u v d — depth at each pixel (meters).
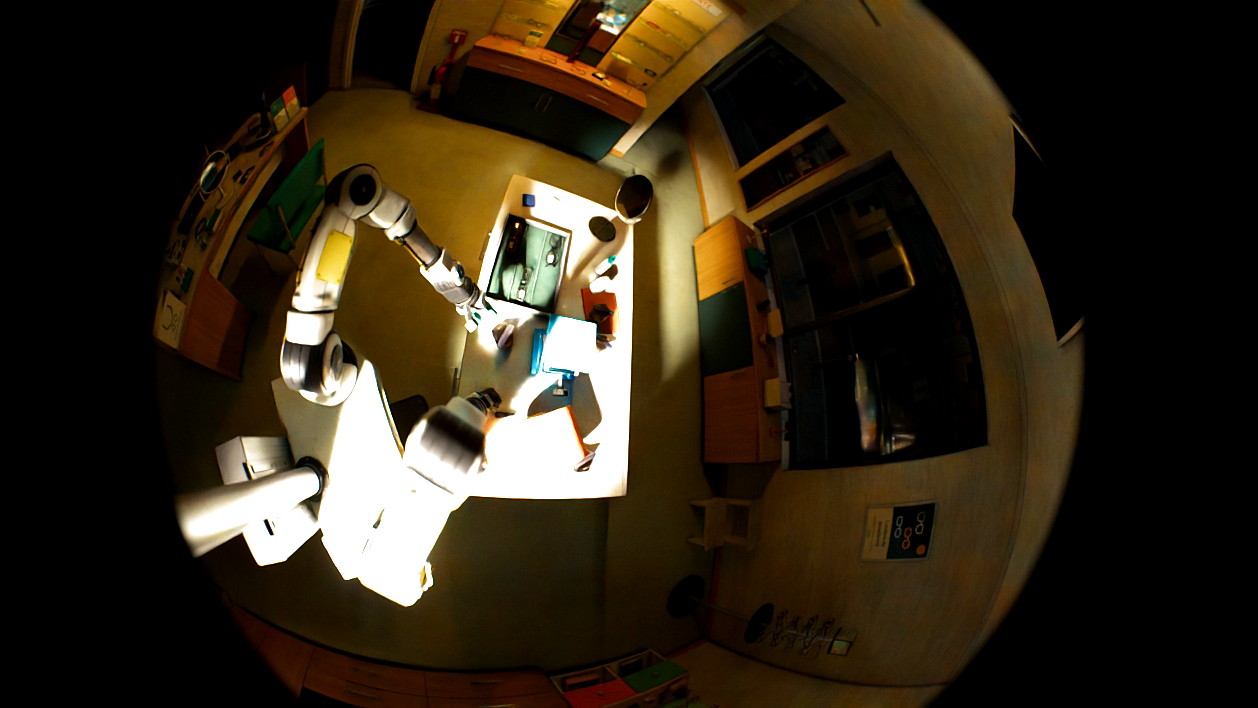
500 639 1.228
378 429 0.431
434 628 1.042
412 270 1.526
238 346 0.661
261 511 0.122
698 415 2.499
